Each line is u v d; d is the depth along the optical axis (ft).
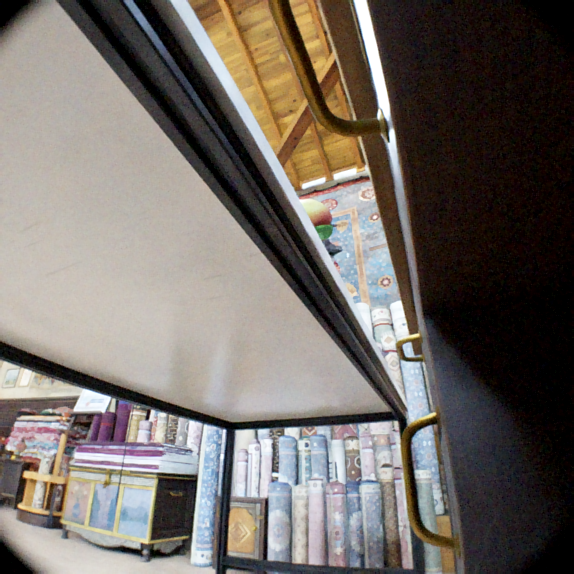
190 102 0.668
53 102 0.754
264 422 4.543
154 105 0.671
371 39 0.422
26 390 16.640
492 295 0.903
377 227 12.574
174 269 1.392
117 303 1.661
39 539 5.915
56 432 11.452
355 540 5.201
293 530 5.657
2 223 1.135
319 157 15.106
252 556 5.556
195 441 8.759
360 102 0.869
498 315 0.917
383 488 5.466
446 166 0.538
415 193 0.592
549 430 0.729
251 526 5.857
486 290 0.880
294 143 13.084
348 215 13.534
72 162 0.917
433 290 0.883
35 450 11.293
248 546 5.684
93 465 7.267
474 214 0.633
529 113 0.444
